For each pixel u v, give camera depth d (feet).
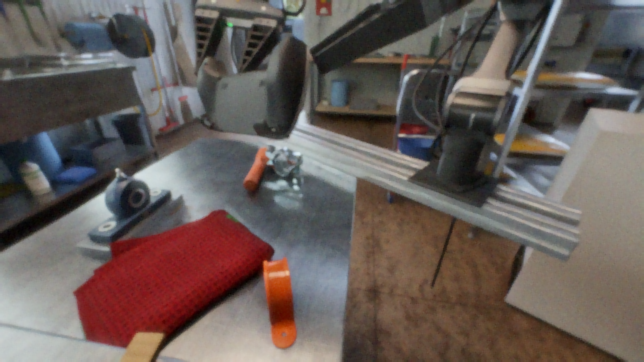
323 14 11.880
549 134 11.396
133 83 6.755
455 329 3.628
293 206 1.569
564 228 1.211
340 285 1.068
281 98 0.758
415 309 3.892
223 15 1.232
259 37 1.179
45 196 5.325
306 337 0.880
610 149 2.632
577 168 2.881
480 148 1.386
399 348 3.396
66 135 7.109
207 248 1.151
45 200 5.196
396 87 12.082
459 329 3.629
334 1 11.572
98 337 0.829
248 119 0.923
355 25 0.994
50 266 1.138
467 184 1.493
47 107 4.956
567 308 3.424
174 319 0.867
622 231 2.801
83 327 0.881
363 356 3.305
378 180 1.785
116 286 0.970
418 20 0.690
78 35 6.745
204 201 1.606
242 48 23.521
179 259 1.092
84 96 5.596
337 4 11.607
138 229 1.267
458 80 1.555
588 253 3.063
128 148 7.676
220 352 0.835
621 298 3.020
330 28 12.164
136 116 8.546
